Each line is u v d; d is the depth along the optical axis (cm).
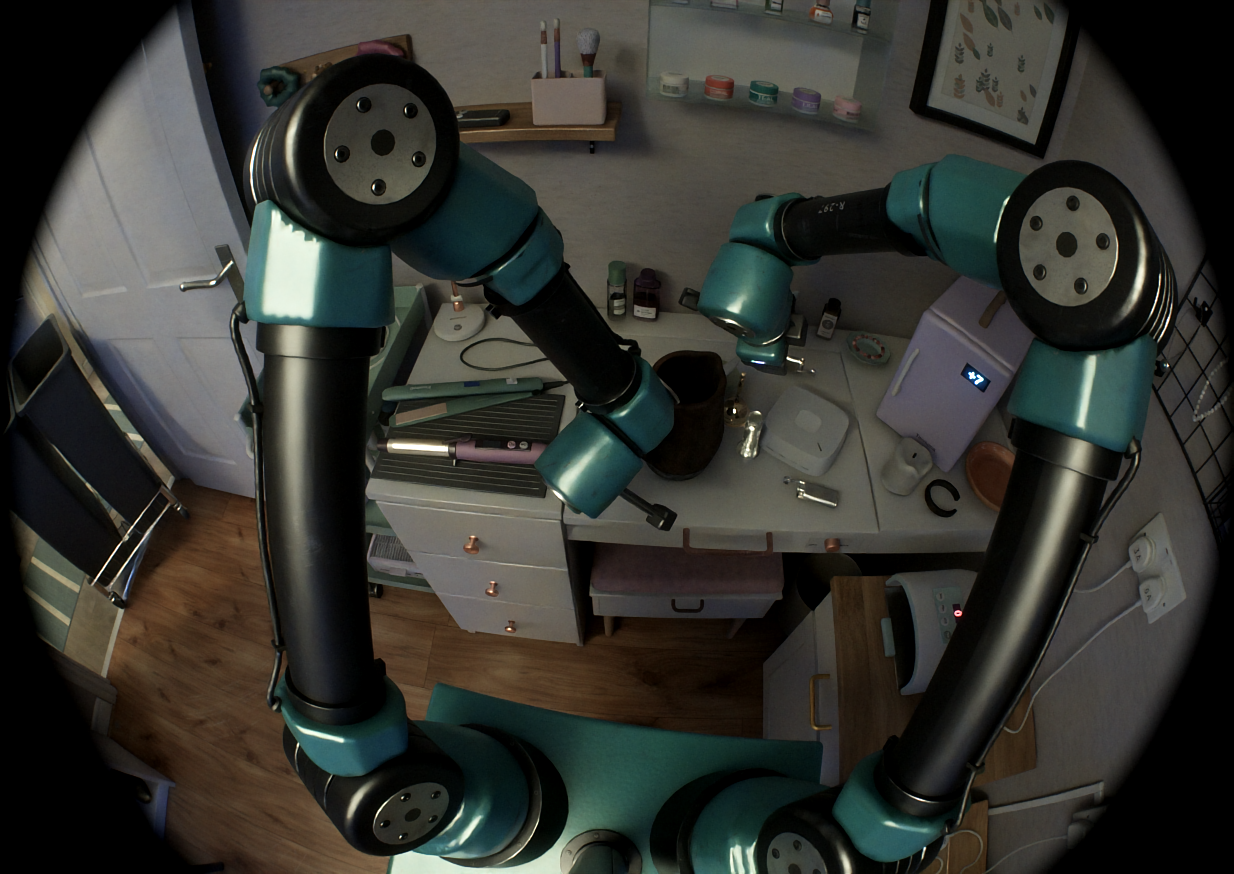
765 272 51.8
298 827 102.3
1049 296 22.0
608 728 58.2
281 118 20.8
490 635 145.6
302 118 20.0
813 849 30.9
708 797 48.4
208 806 98.7
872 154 82.2
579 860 36.8
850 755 70.2
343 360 27.7
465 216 30.5
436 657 140.4
